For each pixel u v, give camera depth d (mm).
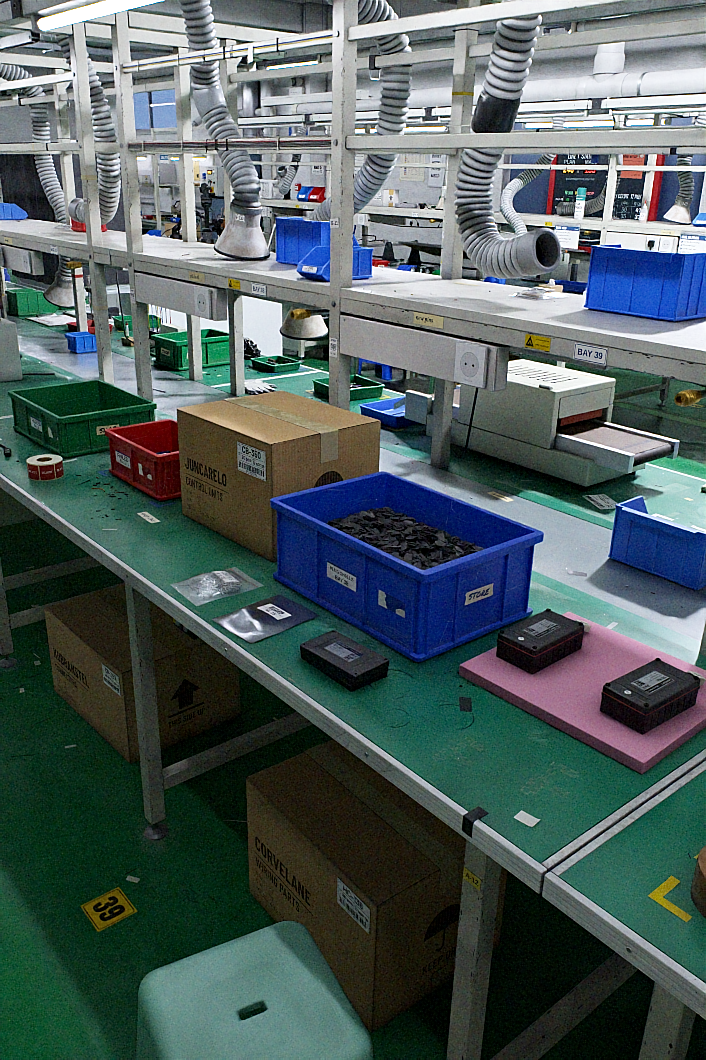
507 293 2030
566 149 1939
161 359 3658
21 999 1783
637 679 1325
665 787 1199
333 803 1860
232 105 2857
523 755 1253
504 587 1568
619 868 1051
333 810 1840
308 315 2169
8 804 2326
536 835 1101
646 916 984
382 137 1851
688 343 1461
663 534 1794
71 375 3460
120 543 1927
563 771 1221
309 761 1991
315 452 1832
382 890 1636
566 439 2327
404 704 1366
